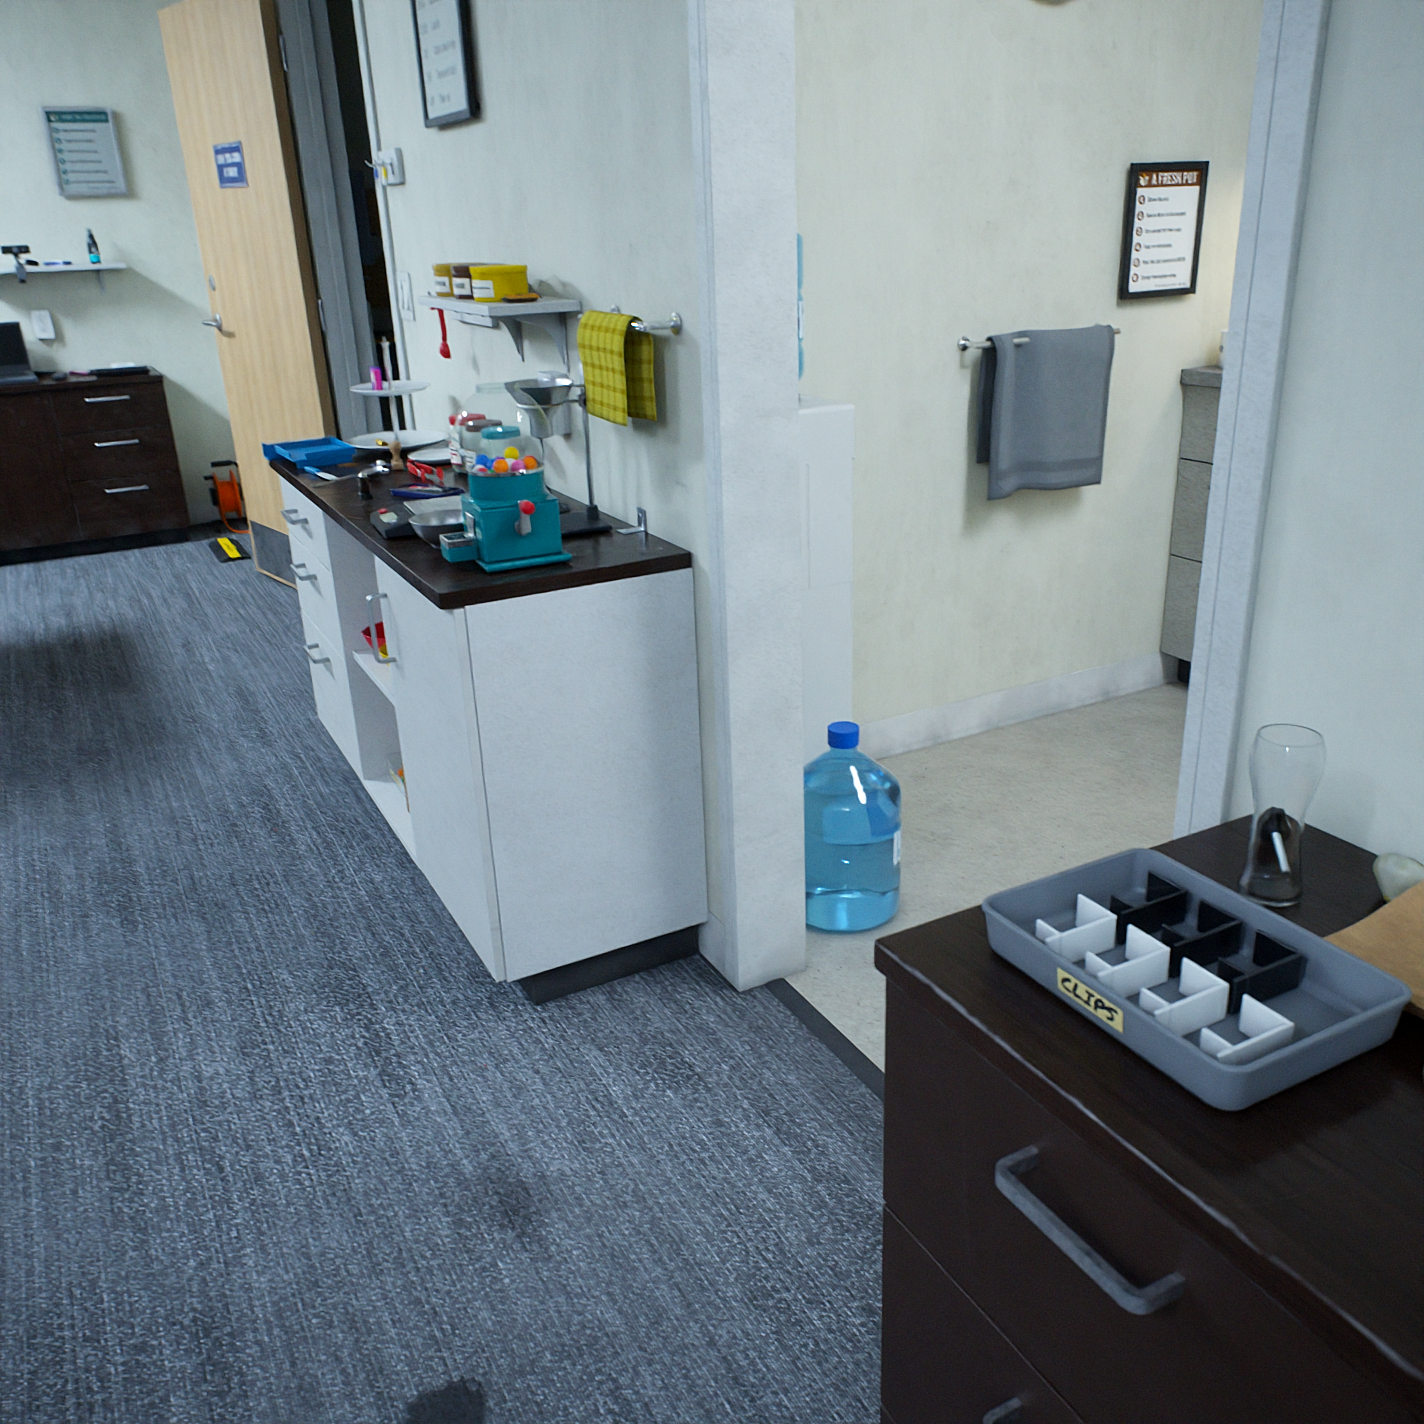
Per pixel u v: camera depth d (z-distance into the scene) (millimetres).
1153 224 3174
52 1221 1862
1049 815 2966
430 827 2475
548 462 2700
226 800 3201
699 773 2310
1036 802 3032
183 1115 2072
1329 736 1111
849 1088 2075
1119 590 3541
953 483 3153
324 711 3366
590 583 2090
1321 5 974
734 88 1810
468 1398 1556
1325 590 1085
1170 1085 815
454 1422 1526
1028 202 3003
